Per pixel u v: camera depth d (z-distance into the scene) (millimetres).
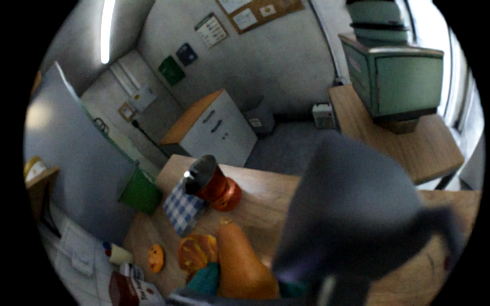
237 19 1031
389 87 188
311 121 1689
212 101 1384
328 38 872
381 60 158
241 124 1721
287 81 1466
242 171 347
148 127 2380
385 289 71
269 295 104
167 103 2638
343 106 434
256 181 308
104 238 358
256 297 99
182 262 192
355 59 240
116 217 439
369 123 339
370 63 177
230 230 133
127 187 341
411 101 180
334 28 778
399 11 74
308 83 1364
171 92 2618
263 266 131
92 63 871
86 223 292
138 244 354
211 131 1373
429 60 88
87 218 304
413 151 214
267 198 269
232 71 1659
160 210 413
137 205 377
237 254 123
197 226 300
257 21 995
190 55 1551
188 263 190
